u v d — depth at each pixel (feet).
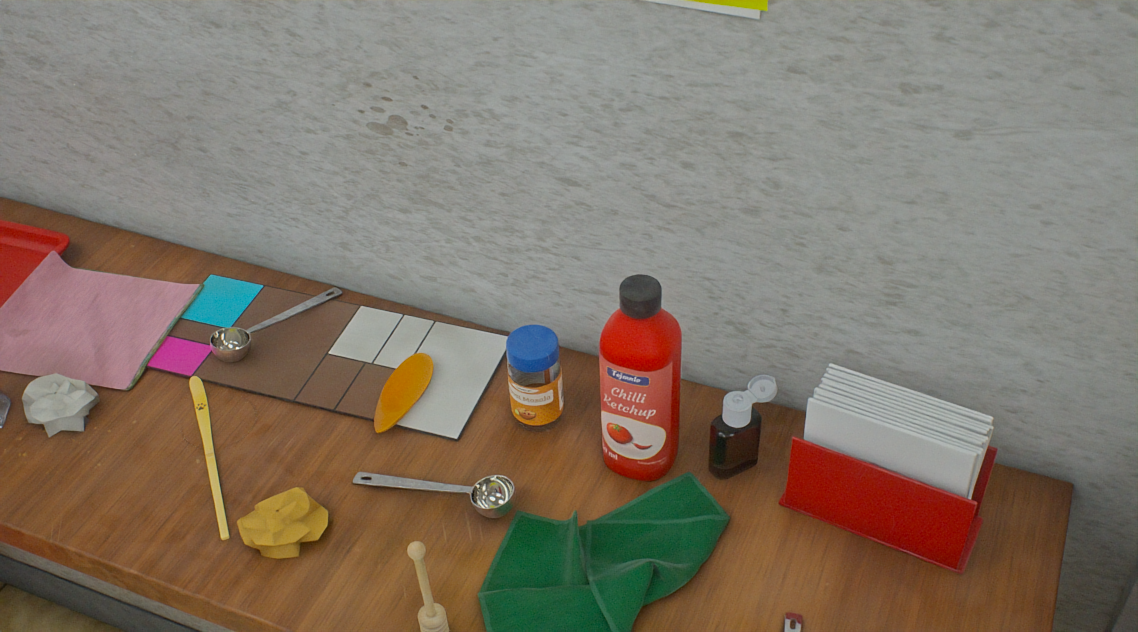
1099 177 2.596
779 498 3.177
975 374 3.087
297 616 2.957
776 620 2.898
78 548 3.138
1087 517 3.254
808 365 3.302
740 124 2.877
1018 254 2.803
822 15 2.608
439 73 3.150
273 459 3.346
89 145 3.953
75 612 6.778
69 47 3.674
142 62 3.586
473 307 3.709
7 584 6.939
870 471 2.902
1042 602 2.908
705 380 3.505
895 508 2.940
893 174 2.797
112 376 3.603
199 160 3.777
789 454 3.290
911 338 3.094
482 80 3.107
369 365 3.596
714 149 2.955
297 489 3.146
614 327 2.952
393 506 3.205
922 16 2.519
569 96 3.028
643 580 2.904
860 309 3.099
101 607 6.580
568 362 3.592
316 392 3.519
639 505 3.171
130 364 3.629
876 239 2.936
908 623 2.878
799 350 3.279
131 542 3.147
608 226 3.263
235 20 3.320
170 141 3.773
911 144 2.727
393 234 3.637
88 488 3.291
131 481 3.304
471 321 3.756
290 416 3.467
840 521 3.074
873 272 3.005
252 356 3.644
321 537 3.136
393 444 3.371
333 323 3.743
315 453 3.357
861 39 2.608
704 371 3.482
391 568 3.054
